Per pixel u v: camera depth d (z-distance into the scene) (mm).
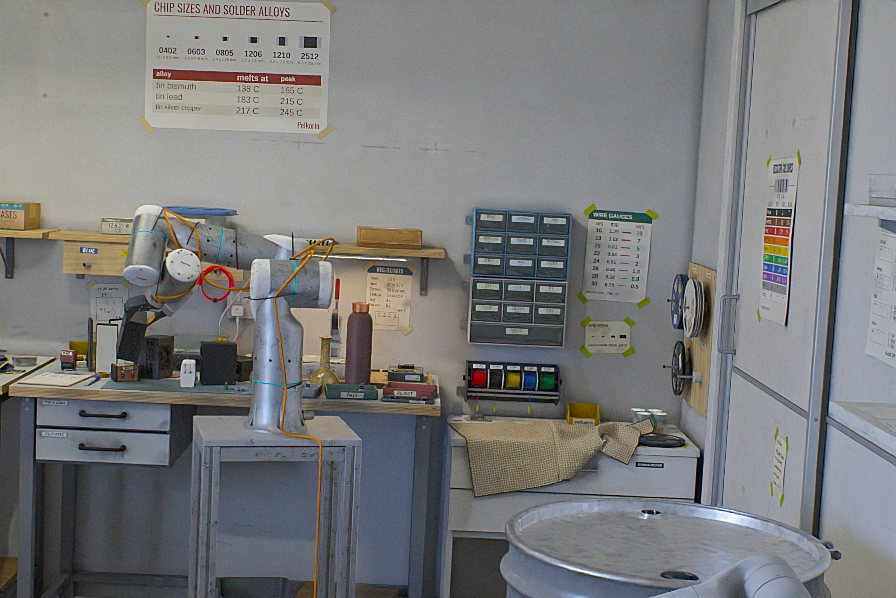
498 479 4229
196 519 3629
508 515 4255
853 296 3102
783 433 3481
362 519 4693
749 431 3825
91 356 4319
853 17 3178
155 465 4087
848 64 3191
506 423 4495
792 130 3533
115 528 4683
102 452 4064
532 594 2584
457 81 4559
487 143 4579
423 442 4078
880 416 2133
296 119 4562
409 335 4636
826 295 3205
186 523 4685
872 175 2198
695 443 4416
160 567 4698
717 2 4404
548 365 4648
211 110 4555
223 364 4176
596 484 4250
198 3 4521
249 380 4305
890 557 2790
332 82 4553
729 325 4087
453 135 4575
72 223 4583
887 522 2816
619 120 4579
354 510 3447
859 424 2115
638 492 4254
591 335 4644
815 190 3304
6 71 4533
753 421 3787
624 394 4666
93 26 4524
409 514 4694
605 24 4548
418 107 4565
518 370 4562
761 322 3752
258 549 4697
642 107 4576
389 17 4535
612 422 4353
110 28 4525
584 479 4248
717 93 4339
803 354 3338
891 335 2843
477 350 4644
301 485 4679
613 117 4578
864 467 2973
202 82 4546
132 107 4550
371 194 4589
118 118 4553
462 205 4597
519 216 4453
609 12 4545
